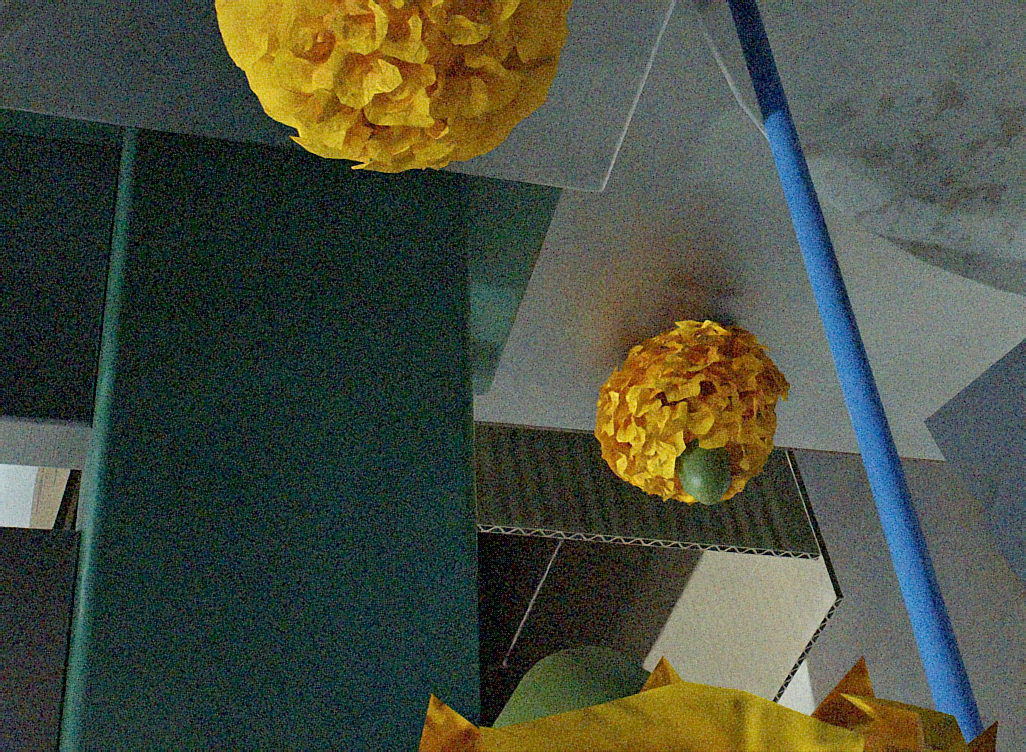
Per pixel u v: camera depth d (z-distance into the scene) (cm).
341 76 28.7
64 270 39.3
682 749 5.0
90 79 33.4
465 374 40.1
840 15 45.9
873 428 32.6
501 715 6.5
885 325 54.5
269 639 33.2
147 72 33.6
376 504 36.5
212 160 42.2
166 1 32.8
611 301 51.3
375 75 28.9
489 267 47.8
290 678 32.8
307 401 37.8
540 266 49.8
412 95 29.2
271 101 29.8
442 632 34.8
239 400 37.2
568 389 53.1
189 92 34.1
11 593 33.0
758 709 5.1
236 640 33.0
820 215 36.9
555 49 31.1
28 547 33.9
